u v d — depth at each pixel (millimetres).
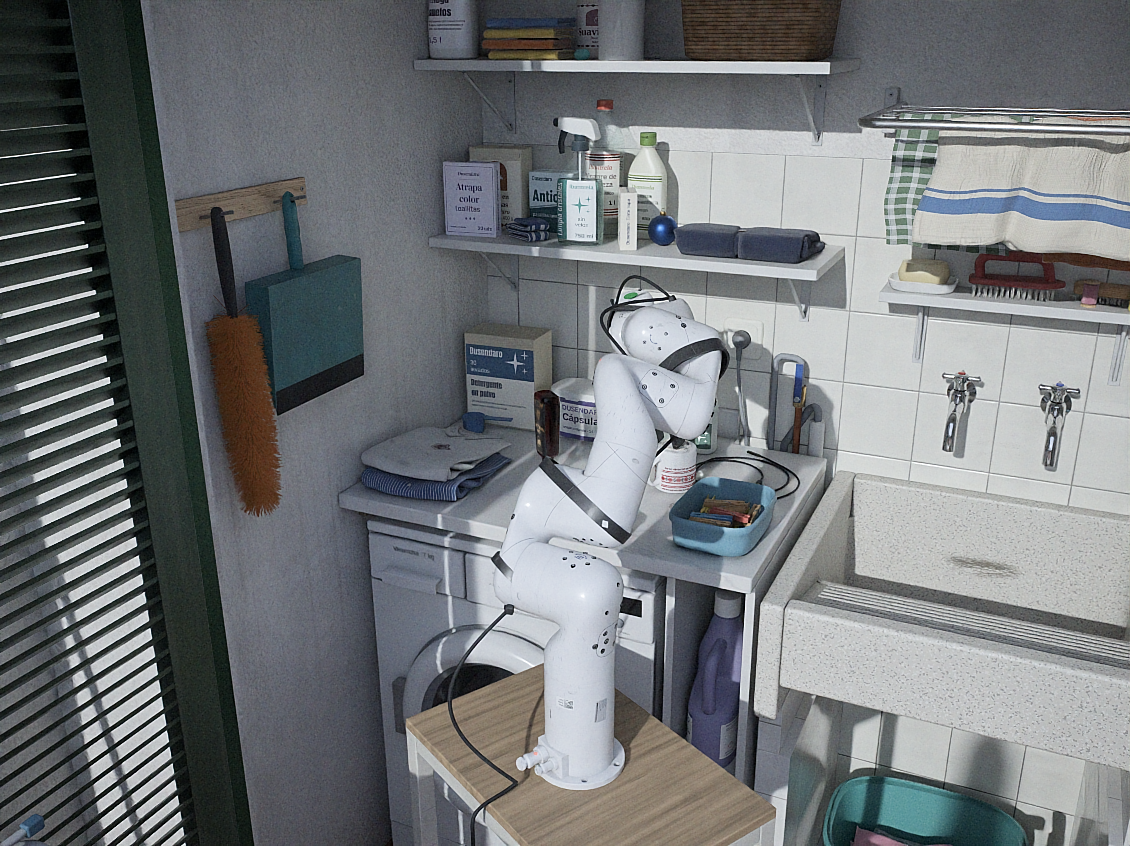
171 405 1302
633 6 1894
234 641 1832
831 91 2012
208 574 1456
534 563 1368
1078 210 1536
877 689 1679
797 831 2053
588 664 1364
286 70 1746
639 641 1865
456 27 2044
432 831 1623
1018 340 2011
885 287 2017
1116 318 1828
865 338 2134
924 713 1658
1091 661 1622
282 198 1727
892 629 1642
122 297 1211
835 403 2203
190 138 1578
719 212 2179
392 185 2066
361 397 2073
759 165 2114
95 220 1175
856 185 2047
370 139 1981
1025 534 2080
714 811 1374
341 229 1940
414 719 1562
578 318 2396
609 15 1902
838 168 2051
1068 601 2085
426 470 1981
